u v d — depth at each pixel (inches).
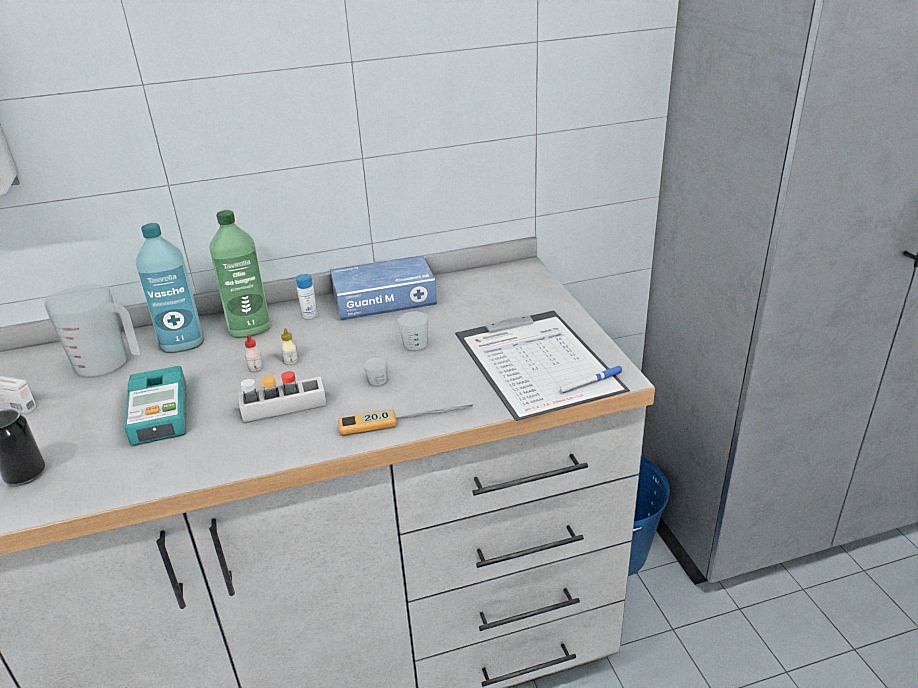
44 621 51.61
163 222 63.40
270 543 54.01
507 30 63.79
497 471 56.99
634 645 78.89
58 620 51.92
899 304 68.36
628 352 85.60
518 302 67.69
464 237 72.32
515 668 70.14
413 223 70.06
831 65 53.89
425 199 69.22
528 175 71.04
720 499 76.16
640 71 69.12
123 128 58.94
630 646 78.81
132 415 52.72
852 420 74.73
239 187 63.79
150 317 66.52
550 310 66.31
